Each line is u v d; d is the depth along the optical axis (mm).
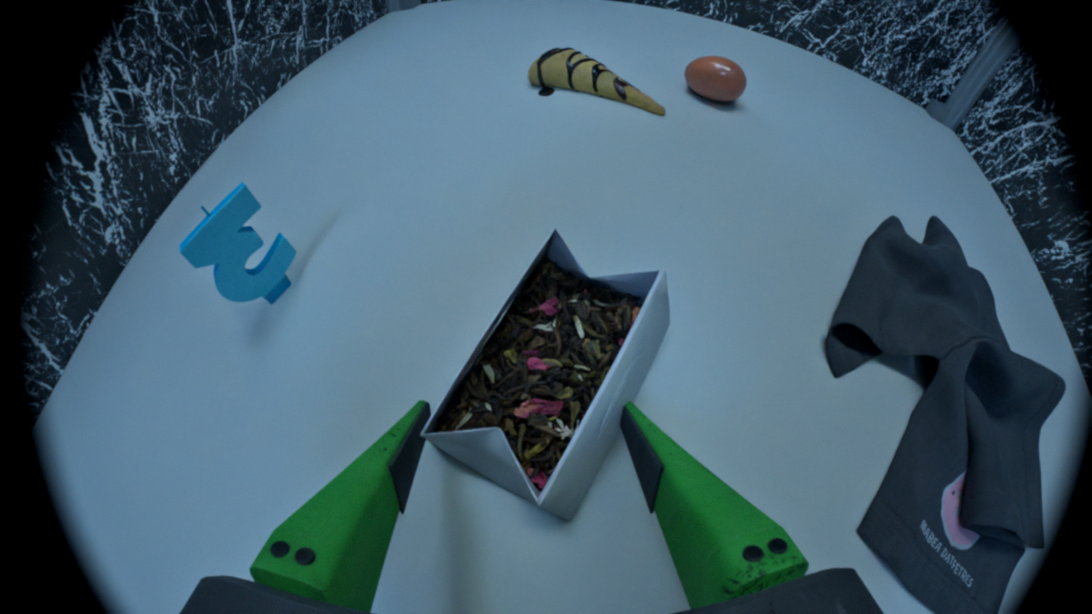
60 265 151
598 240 202
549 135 248
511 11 415
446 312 183
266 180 252
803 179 232
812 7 329
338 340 177
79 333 178
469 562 130
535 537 135
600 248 199
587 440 123
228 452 145
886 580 107
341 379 167
